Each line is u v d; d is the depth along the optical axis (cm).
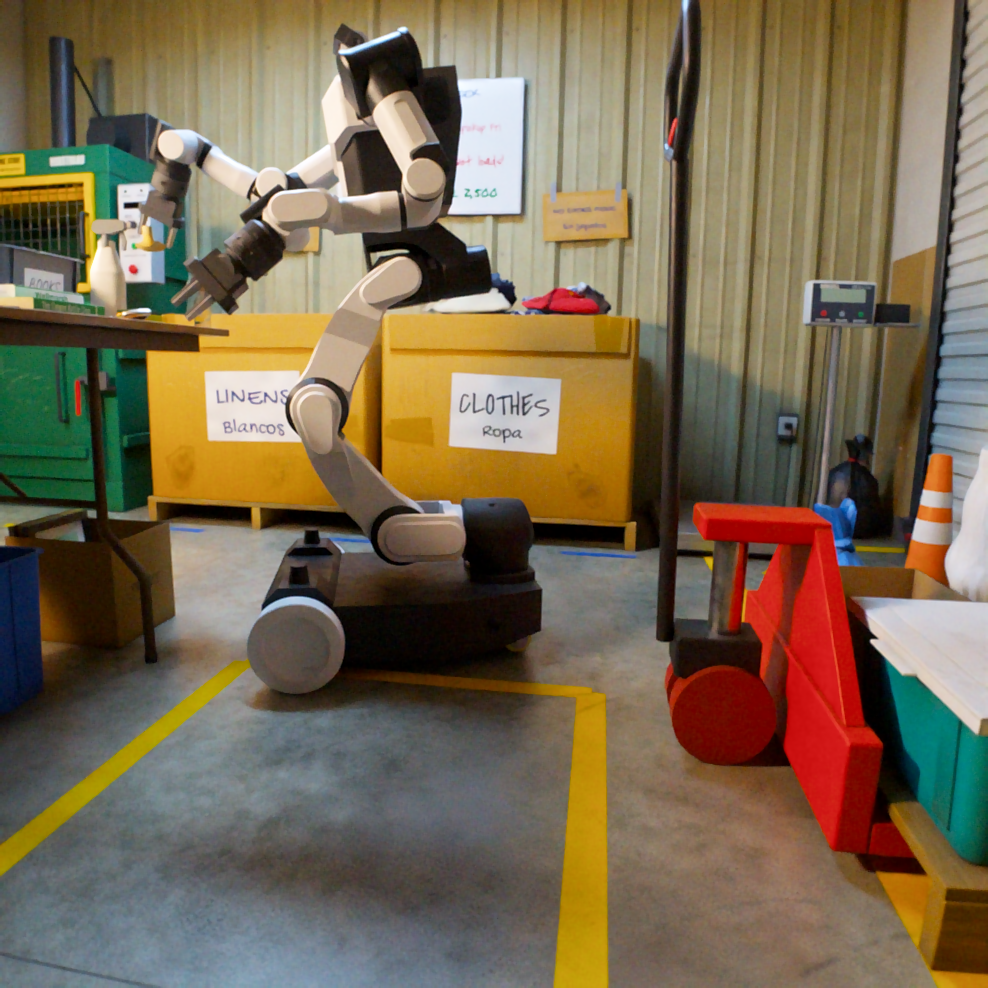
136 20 345.3
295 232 126.1
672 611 125.0
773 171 315.6
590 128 324.2
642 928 84.1
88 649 163.1
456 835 101.6
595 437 265.7
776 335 327.5
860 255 316.4
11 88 350.3
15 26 348.7
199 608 194.7
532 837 101.6
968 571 139.3
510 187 329.4
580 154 326.8
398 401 276.9
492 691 149.6
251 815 104.3
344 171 148.8
